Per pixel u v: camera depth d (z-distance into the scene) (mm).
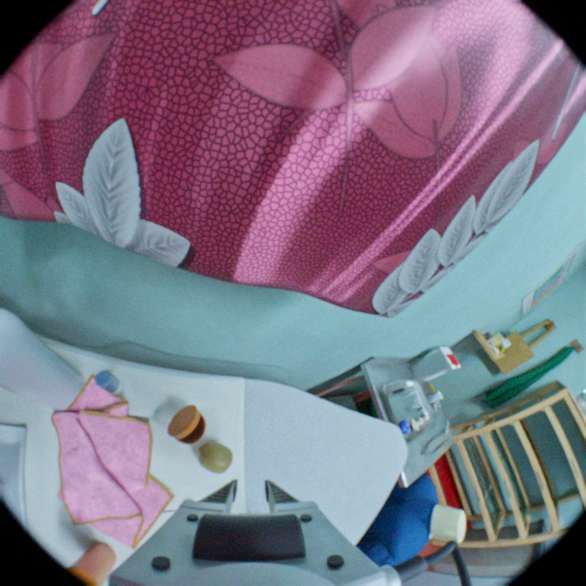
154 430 173
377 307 138
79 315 238
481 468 714
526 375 737
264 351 414
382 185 67
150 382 212
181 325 298
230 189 58
